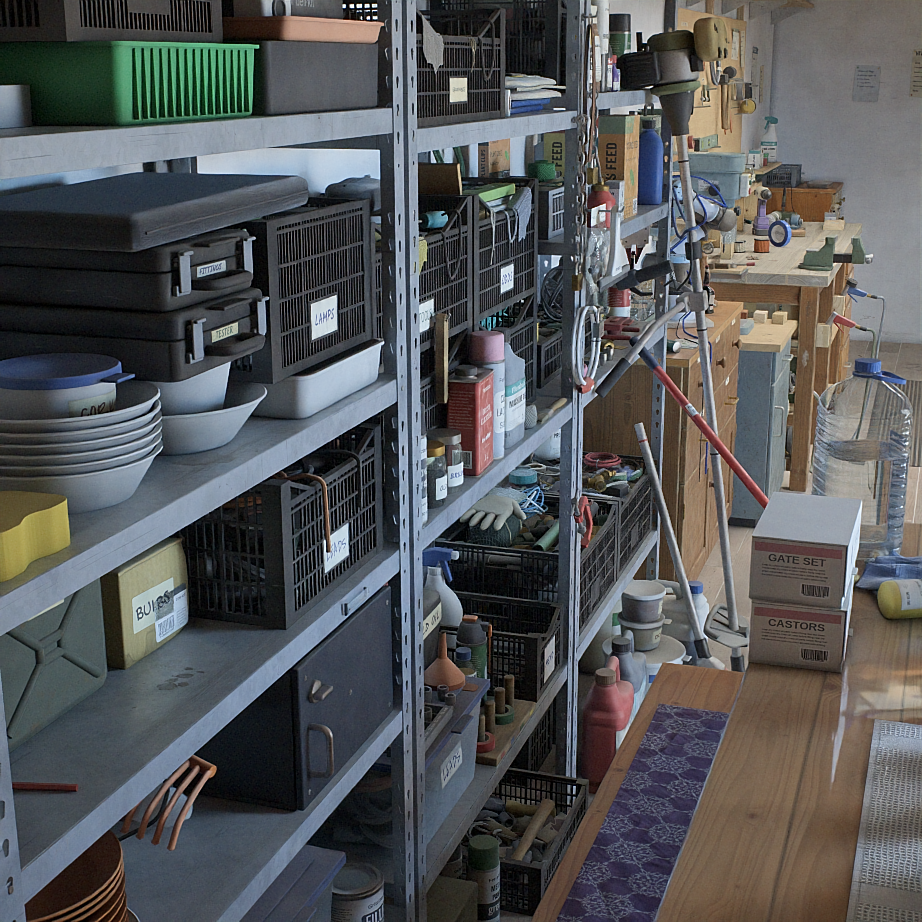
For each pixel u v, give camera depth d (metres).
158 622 1.767
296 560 1.846
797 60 8.775
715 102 6.649
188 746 1.561
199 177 1.831
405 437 2.116
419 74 2.112
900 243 8.854
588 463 4.002
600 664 4.095
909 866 1.710
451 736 2.491
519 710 2.966
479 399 2.473
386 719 2.177
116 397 1.566
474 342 2.568
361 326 2.015
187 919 1.666
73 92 1.376
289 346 1.806
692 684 3.044
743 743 2.030
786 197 8.446
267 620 1.839
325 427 1.841
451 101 2.246
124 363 1.547
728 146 7.134
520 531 3.548
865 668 2.281
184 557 1.814
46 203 1.577
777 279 5.673
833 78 8.733
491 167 3.375
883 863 1.717
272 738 1.887
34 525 1.304
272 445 1.707
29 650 1.502
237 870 1.768
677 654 3.881
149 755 1.499
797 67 8.785
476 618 2.980
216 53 1.526
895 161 8.740
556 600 3.420
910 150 8.695
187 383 1.635
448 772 2.530
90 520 1.426
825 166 8.882
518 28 3.030
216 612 1.862
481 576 3.439
